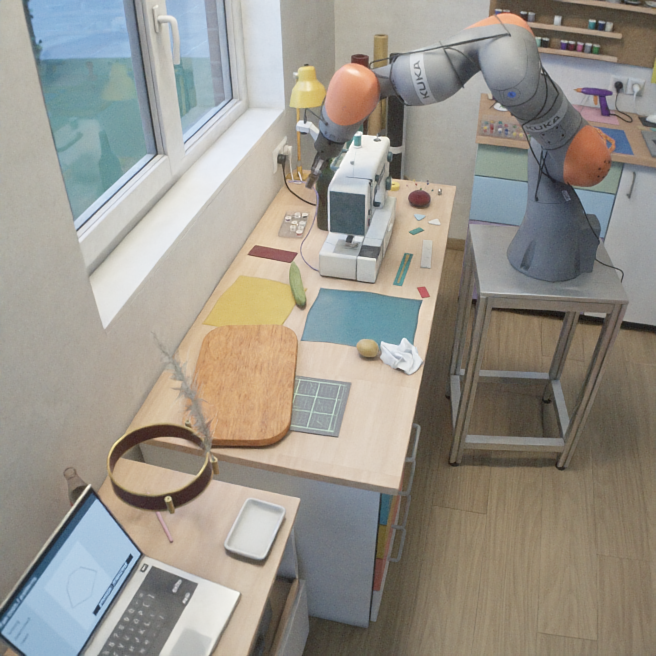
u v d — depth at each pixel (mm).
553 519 2059
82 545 1054
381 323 1718
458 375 2426
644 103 2617
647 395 2492
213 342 1636
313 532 1509
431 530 2052
